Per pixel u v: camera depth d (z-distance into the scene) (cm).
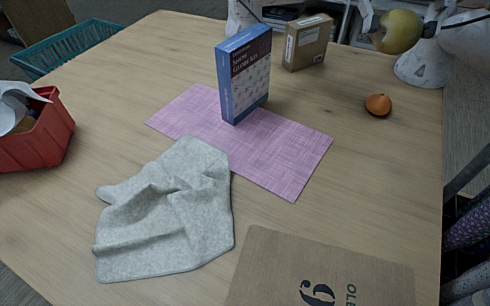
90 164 56.4
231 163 55.3
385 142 58.4
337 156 56.1
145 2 323.8
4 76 221.5
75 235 45.8
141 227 46.2
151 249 43.6
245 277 40.5
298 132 60.8
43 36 246.8
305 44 72.5
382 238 44.1
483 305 44.0
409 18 29.7
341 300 38.0
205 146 58.3
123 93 73.0
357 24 206.3
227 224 44.9
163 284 40.3
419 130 60.6
